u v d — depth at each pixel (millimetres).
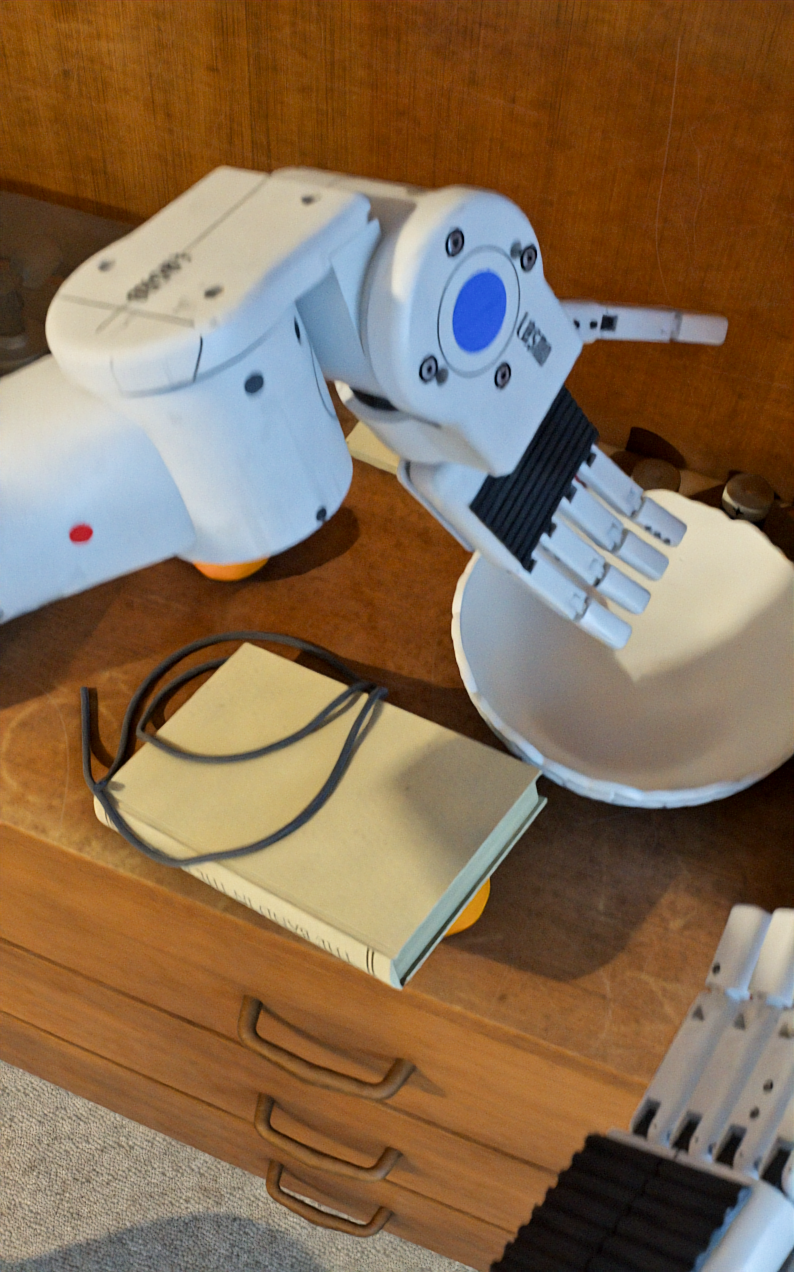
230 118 933
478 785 772
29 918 976
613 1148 418
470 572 864
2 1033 1301
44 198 1063
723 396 954
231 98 919
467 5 798
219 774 814
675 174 833
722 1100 417
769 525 994
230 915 811
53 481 448
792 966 433
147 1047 1122
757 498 929
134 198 1027
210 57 899
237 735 833
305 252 441
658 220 864
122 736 872
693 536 916
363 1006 842
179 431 445
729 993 451
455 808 764
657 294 909
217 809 796
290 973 848
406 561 965
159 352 421
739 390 944
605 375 982
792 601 879
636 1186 400
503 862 836
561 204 884
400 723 815
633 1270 374
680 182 836
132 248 466
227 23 872
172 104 942
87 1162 1437
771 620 892
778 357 909
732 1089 418
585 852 841
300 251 440
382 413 546
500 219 477
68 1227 1398
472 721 892
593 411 1014
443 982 791
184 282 440
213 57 898
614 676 905
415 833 758
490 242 477
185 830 790
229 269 438
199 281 438
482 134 865
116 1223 1402
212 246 452
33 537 453
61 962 1029
